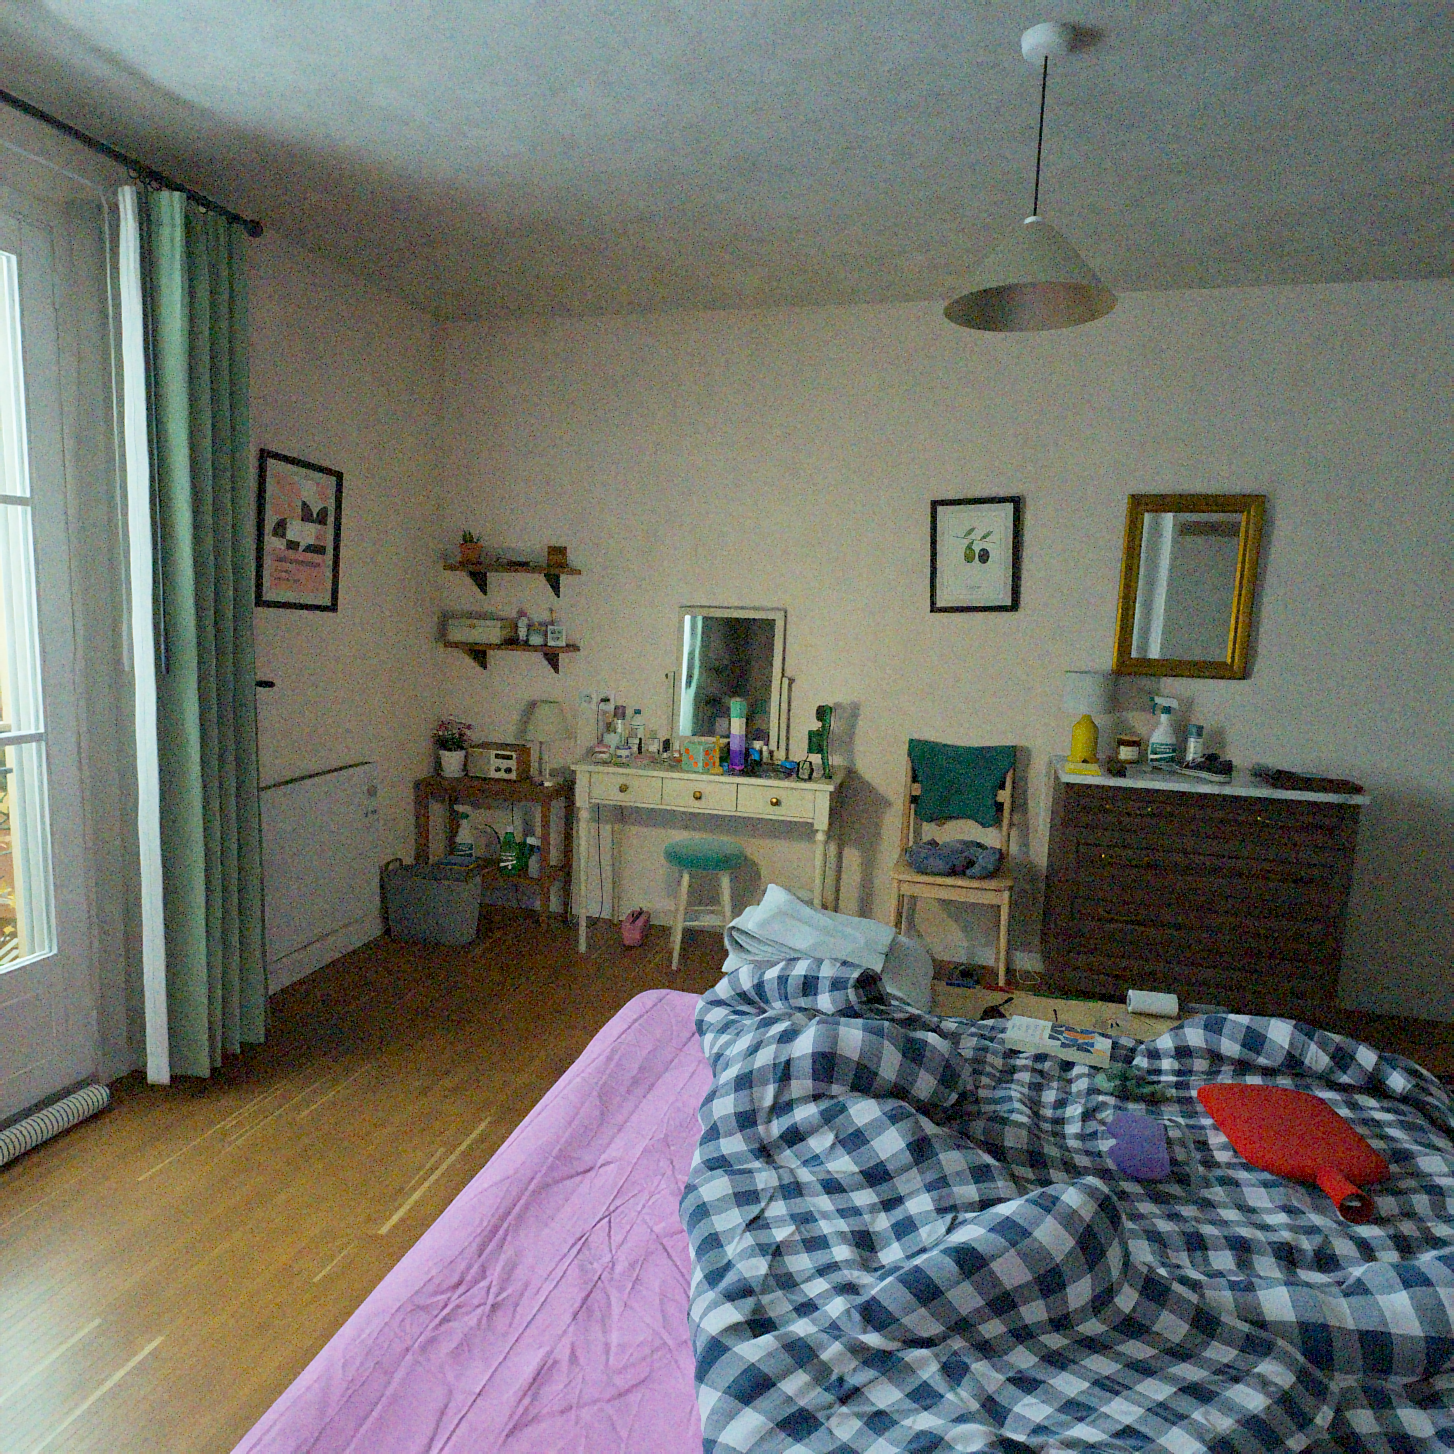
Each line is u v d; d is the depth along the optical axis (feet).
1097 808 10.458
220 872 8.577
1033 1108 5.065
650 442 12.738
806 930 7.033
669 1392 3.404
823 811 11.243
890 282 11.015
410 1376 3.407
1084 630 11.623
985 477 11.706
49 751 7.966
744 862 11.964
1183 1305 3.364
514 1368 3.482
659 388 12.620
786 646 12.594
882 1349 3.155
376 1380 3.358
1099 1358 3.217
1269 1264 3.982
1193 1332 3.288
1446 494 10.494
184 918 8.423
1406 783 10.928
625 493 12.912
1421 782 10.888
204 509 8.104
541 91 7.082
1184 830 10.250
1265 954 10.189
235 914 8.853
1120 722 11.642
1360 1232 4.184
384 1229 6.880
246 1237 6.744
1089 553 11.505
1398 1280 3.458
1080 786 10.471
